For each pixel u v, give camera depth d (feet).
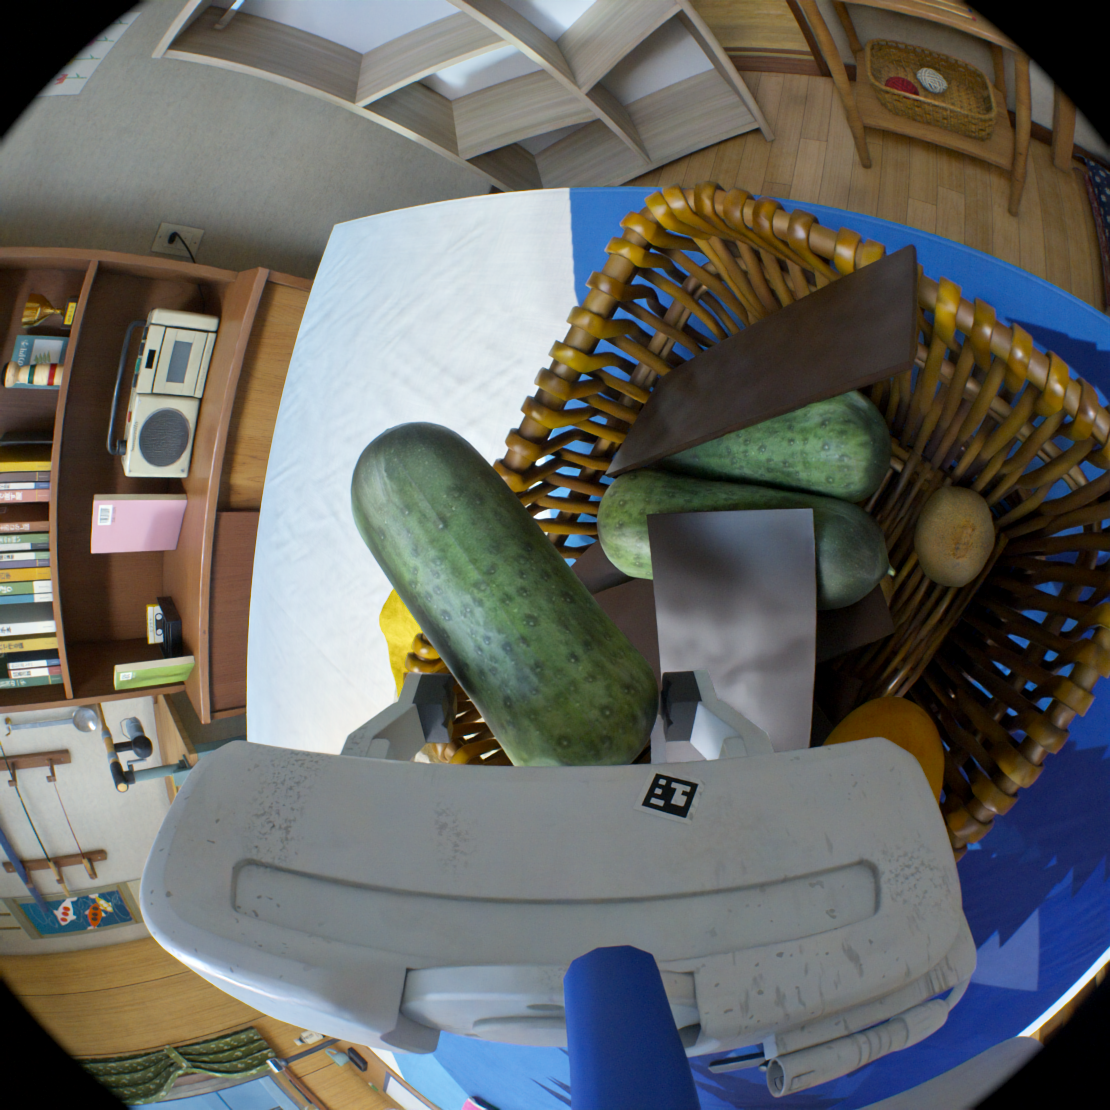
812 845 0.307
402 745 0.499
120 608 3.312
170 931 0.202
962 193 2.209
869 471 0.644
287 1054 3.484
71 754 3.104
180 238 2.458
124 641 3.387
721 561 0.706
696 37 2.355
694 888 0.292
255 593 2.715
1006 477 0.662
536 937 0.273
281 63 1.764
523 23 2.226
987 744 0.568
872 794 0.336
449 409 1.688
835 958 0.220
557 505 0.987
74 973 2.464
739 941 0.256
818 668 0.804
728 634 0.724
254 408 2.819
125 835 3.738
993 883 0.717
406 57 2.215
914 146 2.337
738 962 0.236
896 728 0.554
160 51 0.983
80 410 2.516
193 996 3.592
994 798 0.419
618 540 0.803
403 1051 0.244
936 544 0.748
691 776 0.380
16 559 1.954
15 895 2.155
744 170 3.287
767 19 2.685
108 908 3.464
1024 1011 0.464
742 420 0.573
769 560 0.666
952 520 0.720
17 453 1.912
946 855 0.265
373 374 1.948
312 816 0.343
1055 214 1.667
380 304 1.930
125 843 3.740
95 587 3.060
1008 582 0.694
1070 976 0.389
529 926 0.281
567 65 2.599
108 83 1.153
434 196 4.193
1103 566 0.435
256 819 0.332
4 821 2.263
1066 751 0.651
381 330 1.920
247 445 2.881
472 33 2.076
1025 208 1.861
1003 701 0.545
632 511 0.786
